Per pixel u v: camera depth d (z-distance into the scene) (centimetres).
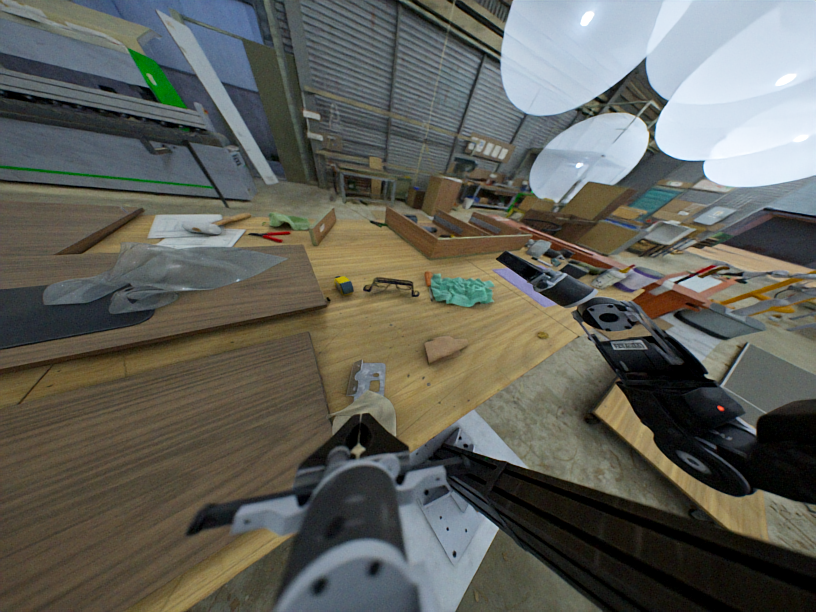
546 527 16.4
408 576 7.3
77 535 19.3
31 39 142.9
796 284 494.5
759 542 9.7
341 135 387.5
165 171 217.7
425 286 71.5
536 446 87.1
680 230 431.2
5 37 139.5
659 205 736.2
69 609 16.5
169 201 227.1
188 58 240.6
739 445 18.6
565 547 14.4
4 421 24.5
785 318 293.4
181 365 33.5
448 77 365.7
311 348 40.8
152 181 221.0
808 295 165.1
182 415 28.2
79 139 181.2
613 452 91.1
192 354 36.7
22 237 49.7
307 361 38.3
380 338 48.1
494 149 507.5
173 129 195.3
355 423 18.9
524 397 105.8
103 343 30.1
